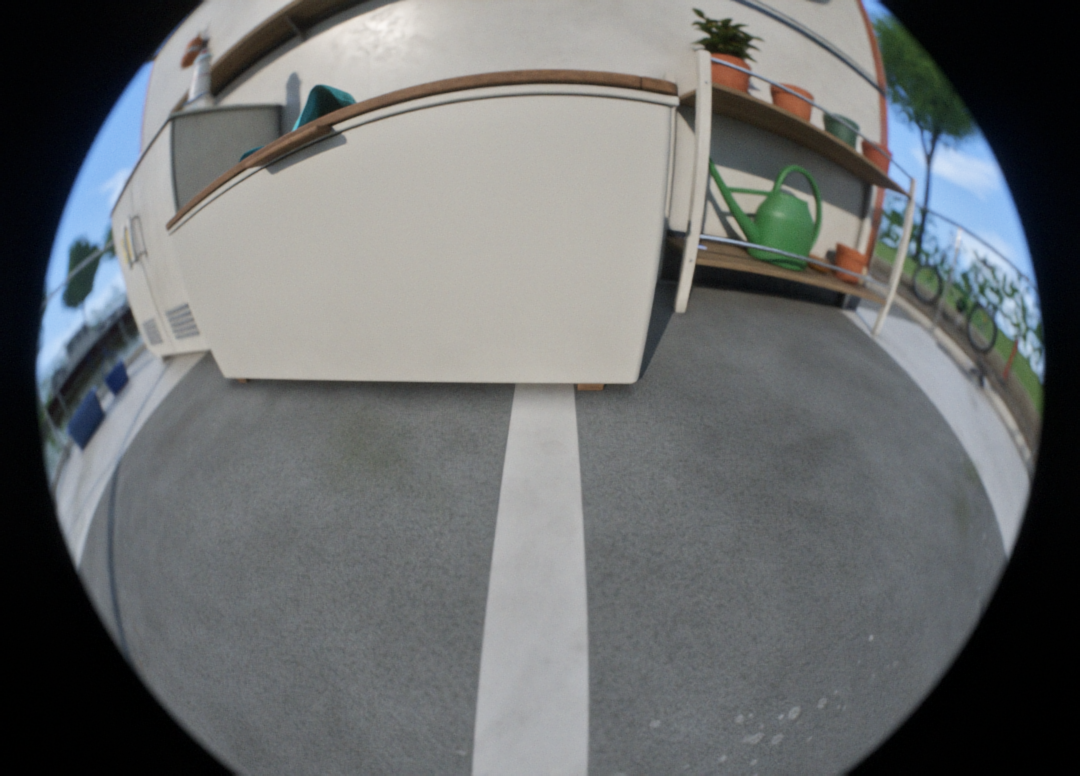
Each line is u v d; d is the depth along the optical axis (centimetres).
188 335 48.3
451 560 25.8
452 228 31.3
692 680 14.9
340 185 27.1
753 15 27.8
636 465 34.9
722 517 28.1
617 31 43.0
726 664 15.3
